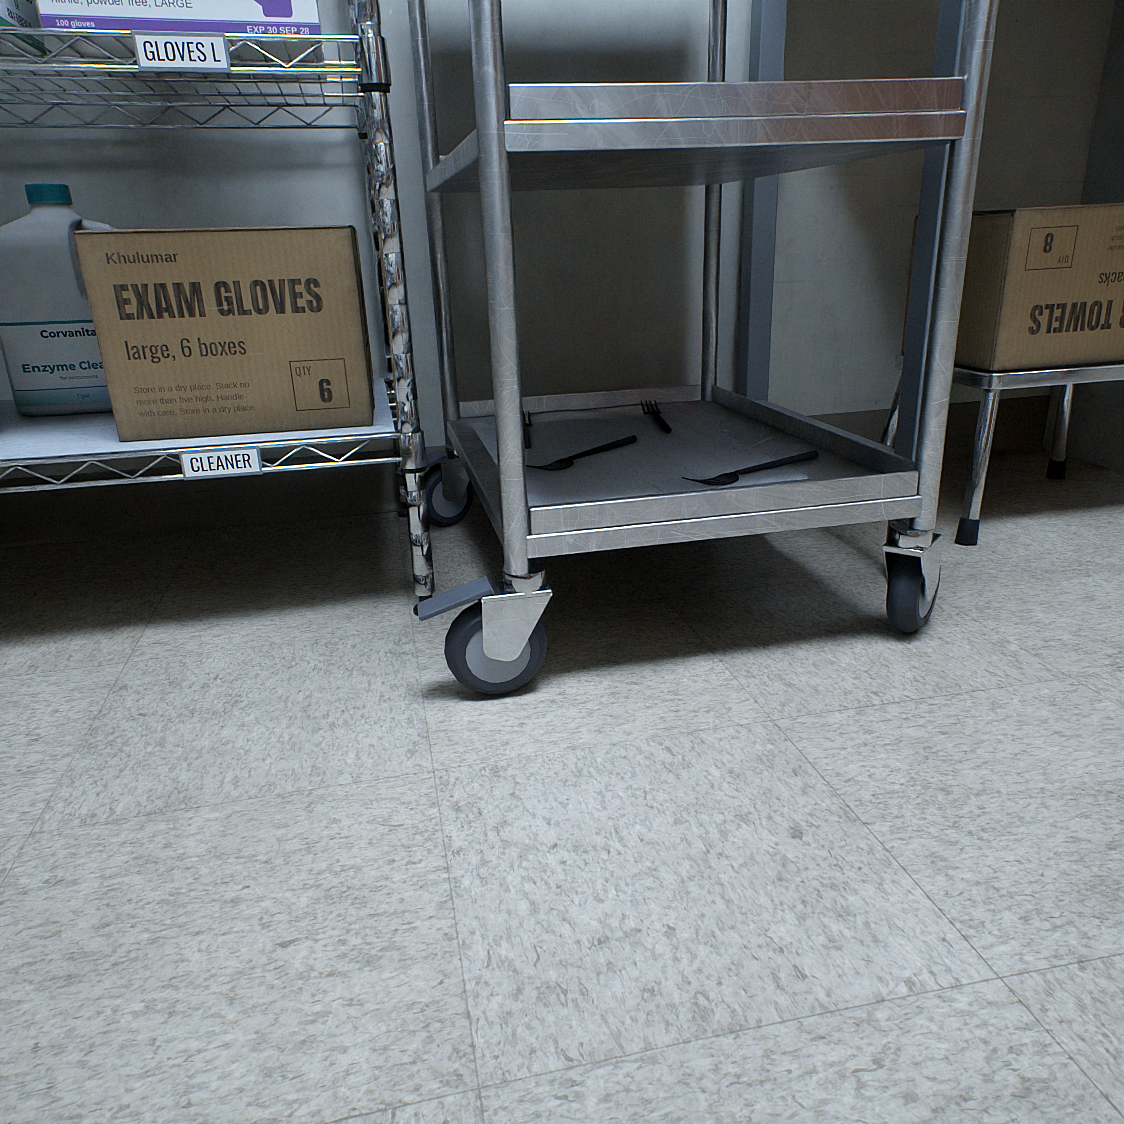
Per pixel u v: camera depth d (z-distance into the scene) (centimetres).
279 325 97.3
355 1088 47.7
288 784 74.4
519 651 84.6
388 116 89.5
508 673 85.7
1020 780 71.4
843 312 155.7
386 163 90.4
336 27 126.3
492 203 71.5
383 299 134.4
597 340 148.1
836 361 158.4
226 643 101.4
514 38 131.4
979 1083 46.8
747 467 98.6
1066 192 157.3
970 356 122.2
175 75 104.5
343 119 130.0
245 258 94.6
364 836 67.4
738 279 149.9
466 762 76.4
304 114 128.8
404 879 62.7
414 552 104.3
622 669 91.7
